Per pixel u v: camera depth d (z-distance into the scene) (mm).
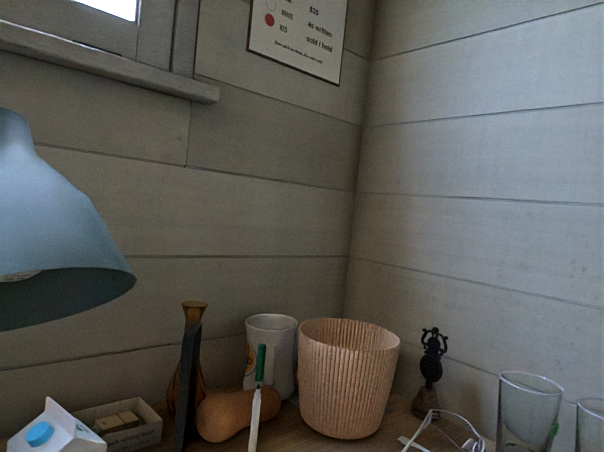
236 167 703
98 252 261
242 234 725
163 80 574
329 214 860
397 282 816
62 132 530
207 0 639
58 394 558
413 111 806
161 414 597
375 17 888
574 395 587
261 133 729
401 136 825
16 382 525
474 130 713
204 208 672
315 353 569
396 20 846
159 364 648
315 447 554
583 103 595
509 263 661
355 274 897
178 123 629
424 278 772
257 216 741
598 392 566
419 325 776
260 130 727
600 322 568
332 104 833
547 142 627
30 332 529
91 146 554
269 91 731
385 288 837
